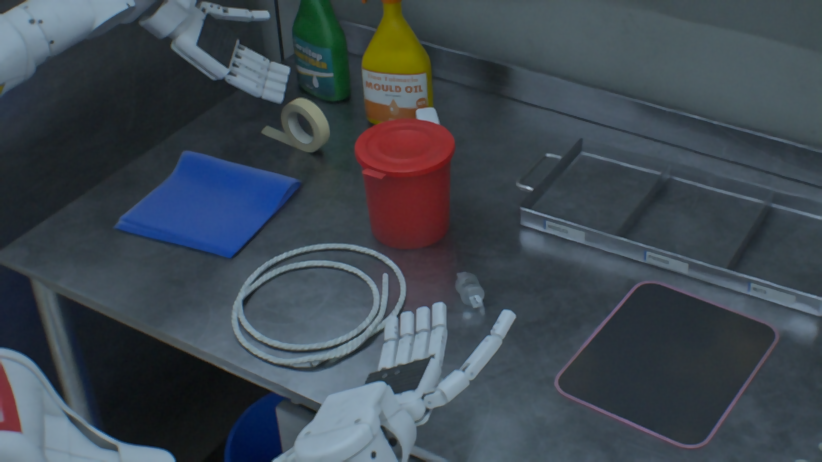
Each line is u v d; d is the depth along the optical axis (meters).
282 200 1.714
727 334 1.455
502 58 1.975
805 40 1.673
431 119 1.738
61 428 1.022
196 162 1.764
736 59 1.746
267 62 1.772
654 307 1.500
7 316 1.825
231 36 1.734
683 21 1.762
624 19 1.814
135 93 1.936
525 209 1.635
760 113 1.768
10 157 1.749
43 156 1.803
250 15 1.808
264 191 1.709
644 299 1.513
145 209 1.693
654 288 1.530
